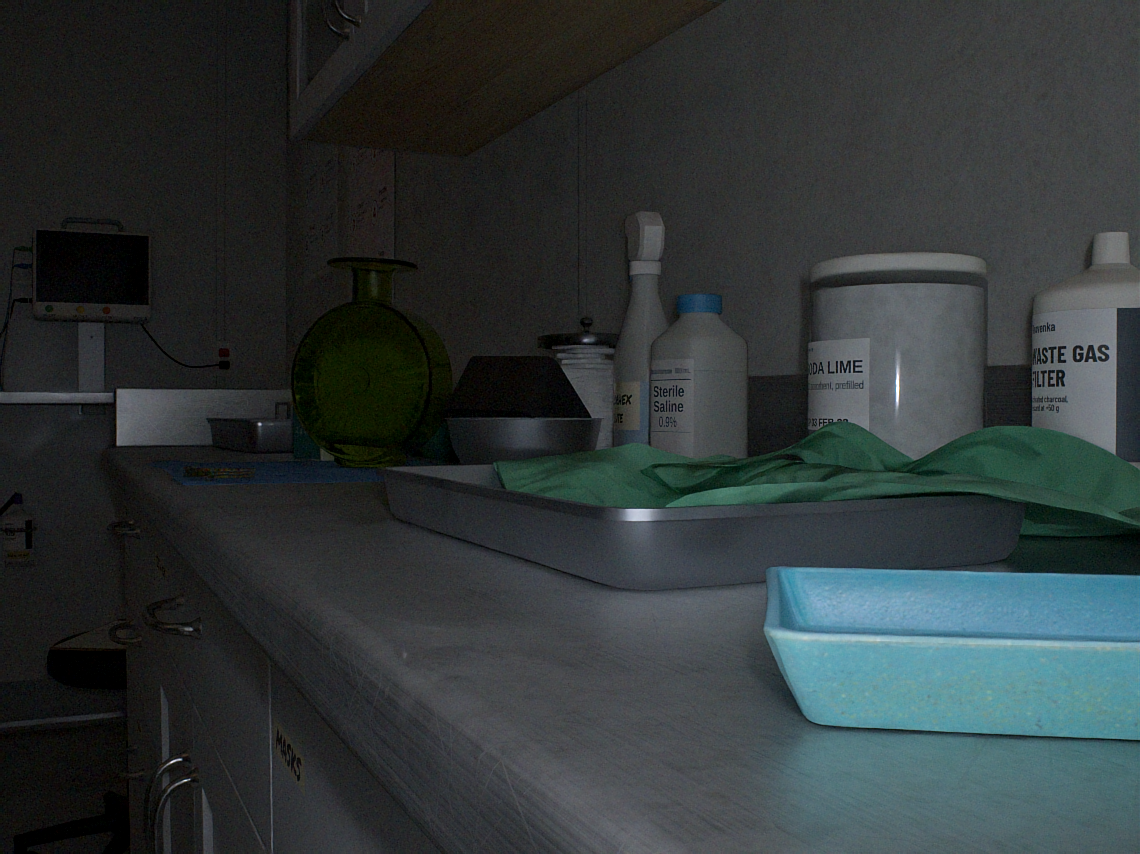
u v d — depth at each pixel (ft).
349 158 9.368
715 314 3.370
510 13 4.301
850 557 1.364
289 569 1.433
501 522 1.544
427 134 6.216
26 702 10.895
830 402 2.419
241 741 2.320
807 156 3.730
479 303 6.576
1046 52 2.817
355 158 9.184
